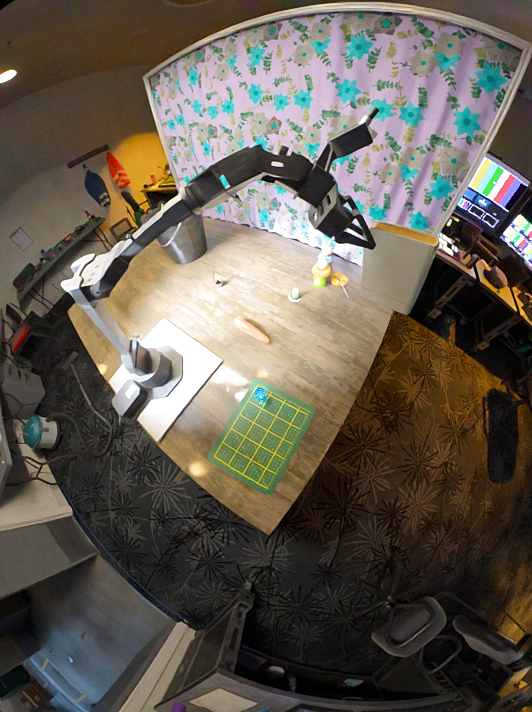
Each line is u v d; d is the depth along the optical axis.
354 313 0.689
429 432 1.248
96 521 0.908
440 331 1.668
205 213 1.070
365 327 0.662
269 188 0.706
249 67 0.214
